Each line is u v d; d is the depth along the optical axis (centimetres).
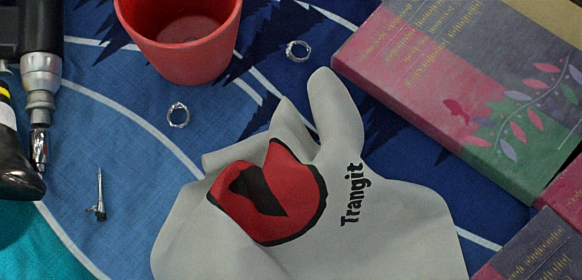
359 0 80.9
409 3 77.9
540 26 75.9
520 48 75.4
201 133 75.8
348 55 76.0
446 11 77.3
